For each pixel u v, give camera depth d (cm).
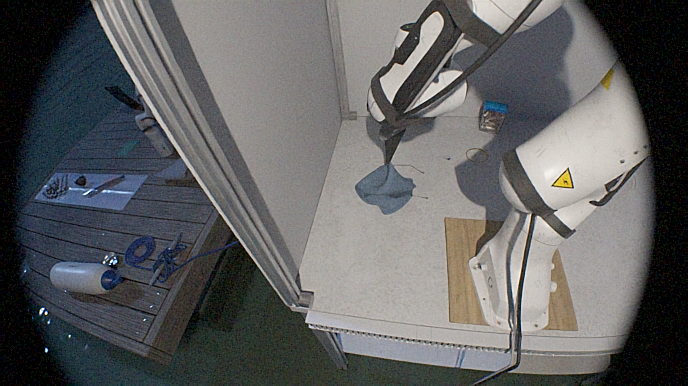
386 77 42.8
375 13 83.8
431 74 35.0
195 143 29.7
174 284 123.6
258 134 48.3
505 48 83.0
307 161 74.7
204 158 31.3
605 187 35.8
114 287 126.7
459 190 82.5
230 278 186.5
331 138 98.7
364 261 71.9
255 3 43.4
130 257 135.9
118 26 20.4
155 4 24.9
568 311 55.0
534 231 45.9
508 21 28.0
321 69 81.9
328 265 72.7
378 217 80.3
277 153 56.3
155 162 189.4
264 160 51.1
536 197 34.6
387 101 43.7
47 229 162.8
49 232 160.5
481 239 69.9
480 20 27.6
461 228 72.8
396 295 65.1
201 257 136.3
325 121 89.7
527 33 77.8
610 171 29.3
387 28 86.6
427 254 70.7
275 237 57.7
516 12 26.7
